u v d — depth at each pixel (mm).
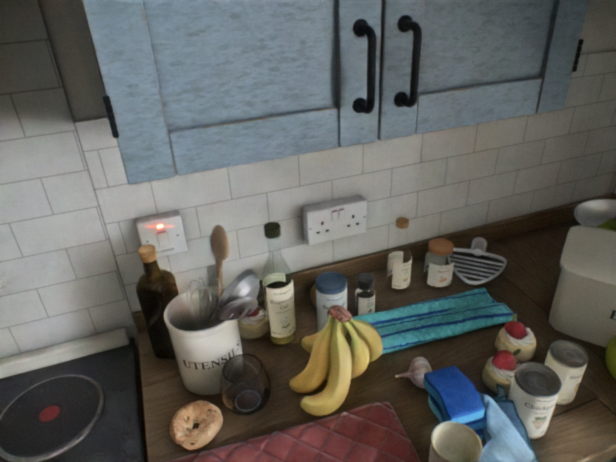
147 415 894
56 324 1009
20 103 791
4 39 741
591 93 1242
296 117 639
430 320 1063
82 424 880
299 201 1080
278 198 1056
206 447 833
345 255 1205
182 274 1061
